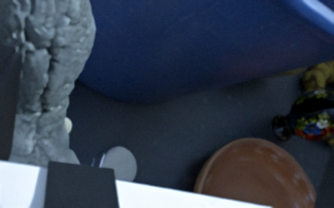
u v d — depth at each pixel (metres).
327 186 0.176
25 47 0.272
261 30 0.412
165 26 0.452
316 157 0.736
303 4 0.367
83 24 0.275
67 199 0.097
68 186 0.101
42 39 0.270
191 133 0.640
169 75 0.512
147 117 0.615
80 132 0.569
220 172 0.637
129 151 0.571
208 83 0.522
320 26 0.378
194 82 0.521
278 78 0.736
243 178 0.651
